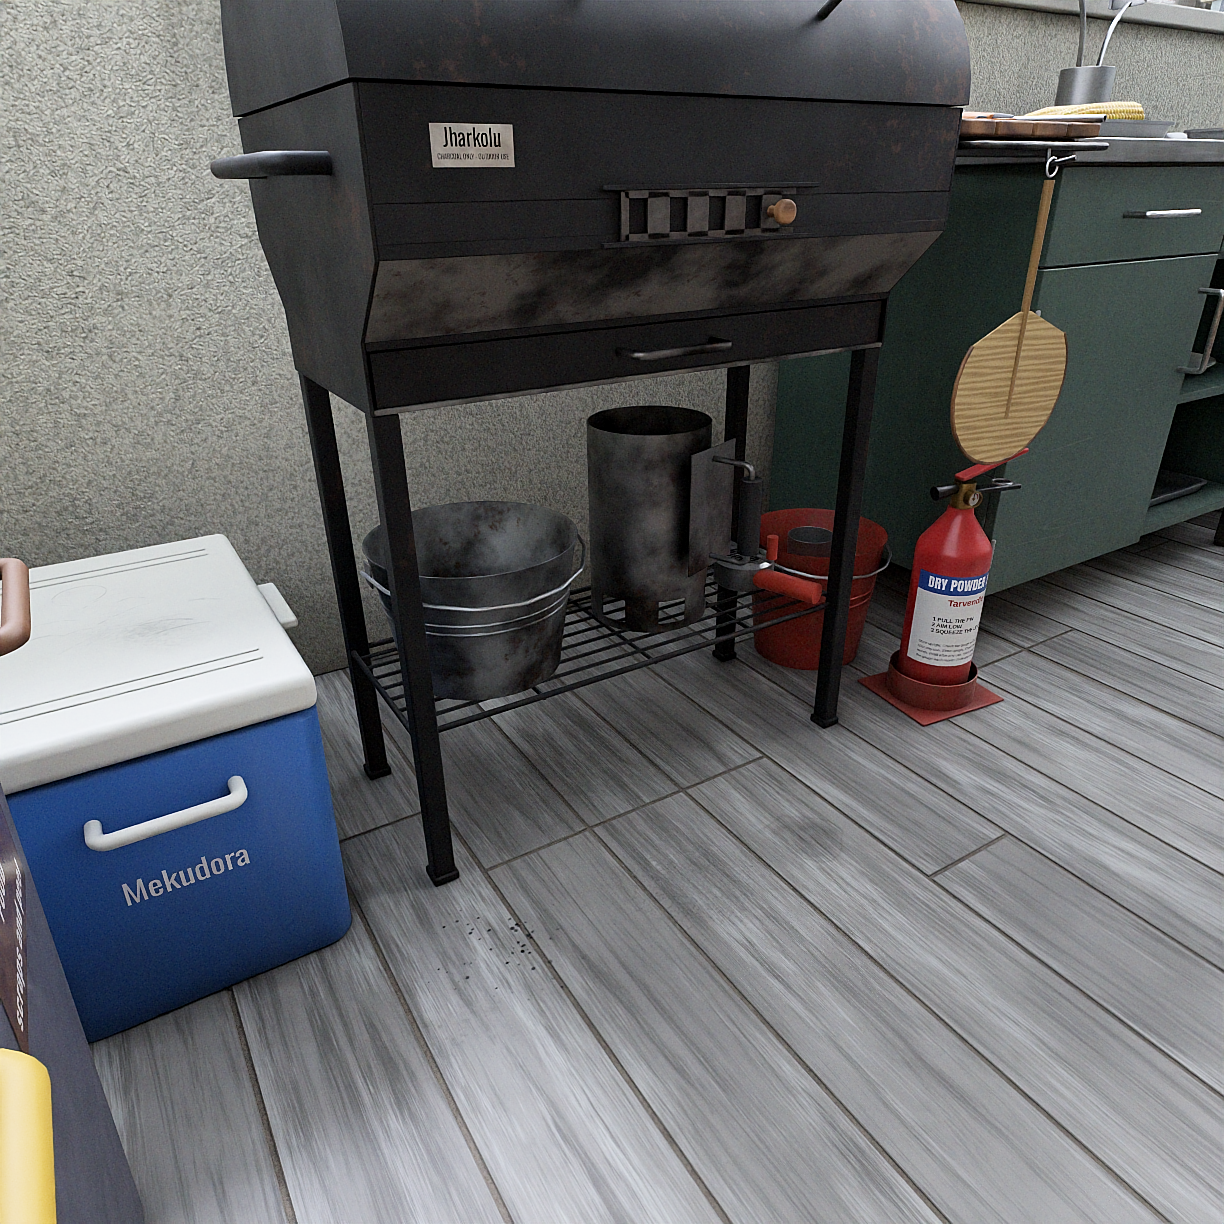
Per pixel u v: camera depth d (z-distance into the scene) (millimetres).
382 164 657
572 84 705
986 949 955
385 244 680
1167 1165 744
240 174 773
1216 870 1059
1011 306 1293
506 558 1178
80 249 1114
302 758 857
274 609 995
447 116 668
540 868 1077
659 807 1179
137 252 1147
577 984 920
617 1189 731
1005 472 1372
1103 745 1295
